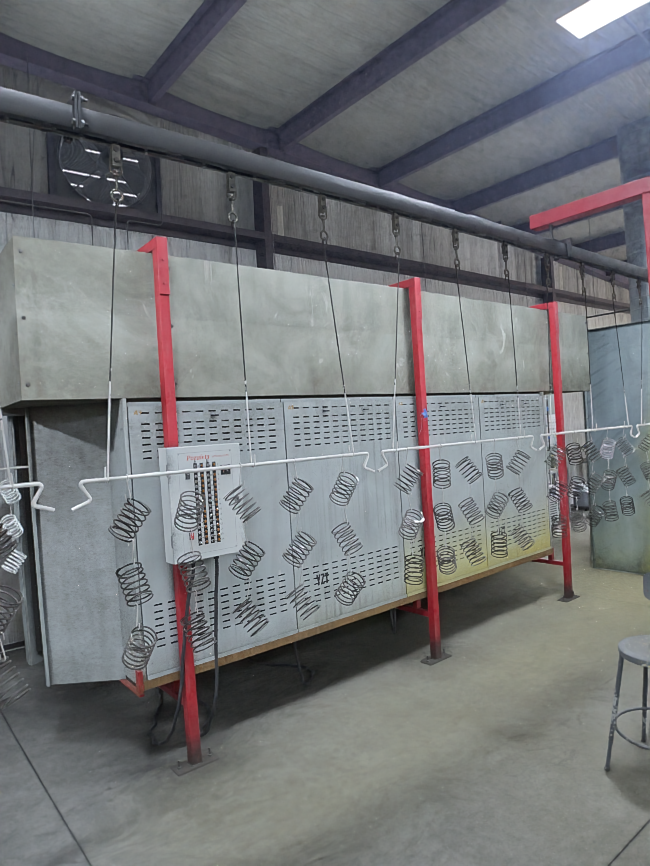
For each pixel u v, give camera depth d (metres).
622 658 2.680
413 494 4.144
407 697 3.620
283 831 2.442
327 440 3.672
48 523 3.048
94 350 2.814
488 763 2.846
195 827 2.495
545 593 5.557
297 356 3.572
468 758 2.903
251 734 3.281
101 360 2.834
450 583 4.354
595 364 6.233
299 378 3.577
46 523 3.048
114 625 3.079
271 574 3.386
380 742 3.114
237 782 2.820
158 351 2.976
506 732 3.123
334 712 3.486
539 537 5.134
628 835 2.258
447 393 4.472
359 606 3.799
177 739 3.265
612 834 2.273
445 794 2.625
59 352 2.712
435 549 4.274
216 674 3.053
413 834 2.373
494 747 2.985
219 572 3.177
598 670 3.796
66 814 2.618
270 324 3.456
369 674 4.000
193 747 2.974
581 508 10.036
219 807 2.629
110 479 1.685
